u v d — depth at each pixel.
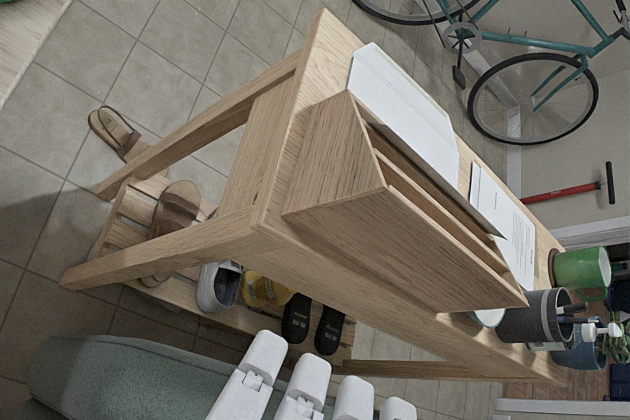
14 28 0.360
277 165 0.461
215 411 0.134
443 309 0.581
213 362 0.628
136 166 0.928
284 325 1.135
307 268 0.547
